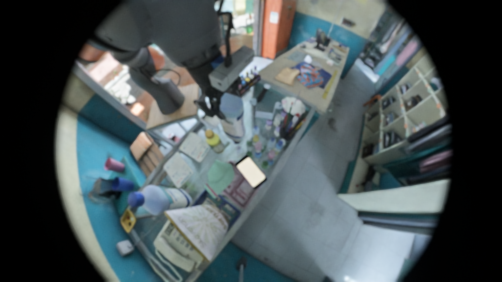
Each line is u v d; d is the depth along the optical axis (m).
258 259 1.032
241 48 0.155
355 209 1.218
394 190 0.561
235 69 0.149
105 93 0.632
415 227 0.476
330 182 1.375
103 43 0.058
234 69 0.148
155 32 0.077
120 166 0.472
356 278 0.822
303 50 1.042
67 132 0.319
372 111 1.635
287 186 1.364
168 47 0.107
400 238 0.943
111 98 0.708
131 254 0.285
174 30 0.087
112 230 0.296
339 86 2.160
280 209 1.261
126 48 0.075
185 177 0.469
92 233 0.201
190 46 0.115
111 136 0.872
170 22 0.076
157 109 0.777
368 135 1.536
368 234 1.061
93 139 0.564
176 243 0.331
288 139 0.534
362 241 1.033
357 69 2.648
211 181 0.463
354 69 2.616
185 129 1.379
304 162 1.481
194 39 0.109
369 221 1.045
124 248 0.267
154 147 1.076
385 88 1.676
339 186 1.350
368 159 1.201
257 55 2.435
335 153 1.533
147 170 0.976
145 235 0.347
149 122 0.729
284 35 2.005
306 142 1.593
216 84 0.153
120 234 0.318
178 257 0.289
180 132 1.636
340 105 1.916
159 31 0.080
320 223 1.180
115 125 0.915
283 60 0.919
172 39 0.097
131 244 0.327
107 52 0.143
